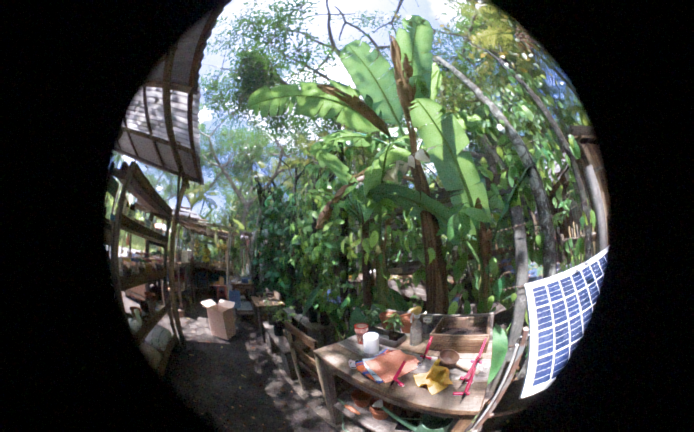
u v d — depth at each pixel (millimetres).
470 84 877
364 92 1393
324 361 525
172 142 501
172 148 545
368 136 1397
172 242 853
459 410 112
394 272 4682
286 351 962
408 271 4817
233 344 1172
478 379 206
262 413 308
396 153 942
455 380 260
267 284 3157
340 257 1930
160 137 452
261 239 3440
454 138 721
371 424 286
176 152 624
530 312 285
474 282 943
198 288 2842
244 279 2331
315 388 807
